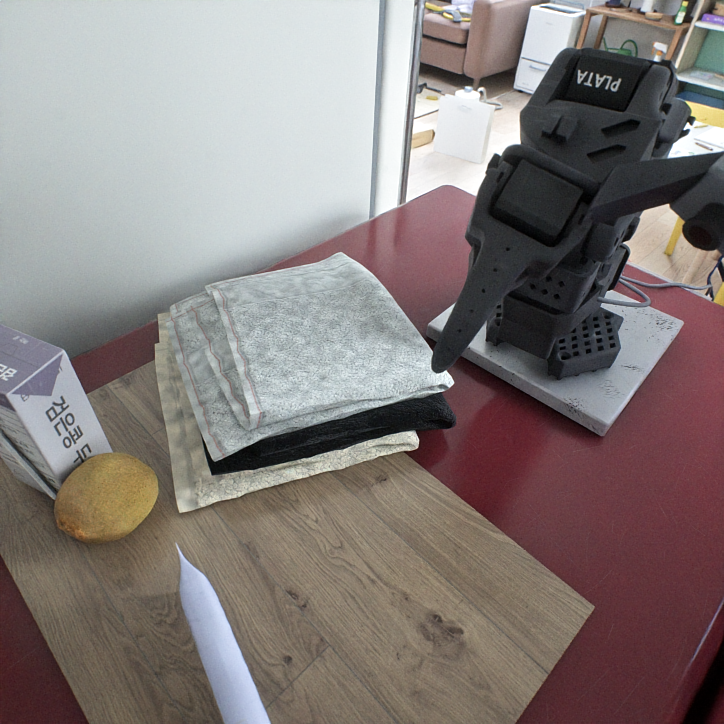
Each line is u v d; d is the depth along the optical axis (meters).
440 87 3.997
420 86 3.932
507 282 0.228
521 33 3.767
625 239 0.332
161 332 0.445
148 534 0.318
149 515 0.327
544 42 3.641
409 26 0.628
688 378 0.435
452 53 3.756
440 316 0.456
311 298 0.414
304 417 0.330
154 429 0.375
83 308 0.519
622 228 0.316
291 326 0.387
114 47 0.423
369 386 0.343
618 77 0.252
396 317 0.401
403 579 0.304
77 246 0.484
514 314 0.368
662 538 0.331
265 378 0.348
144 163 0.488
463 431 0.387
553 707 0.264
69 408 0.294
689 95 3.476
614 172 0.219
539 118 0.253
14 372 0.265
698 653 0.285
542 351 0.375
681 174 0.215
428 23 3.748
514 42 3.768
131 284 0.543
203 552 0.312
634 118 0.238
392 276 0.523
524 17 3.694
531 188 0.225
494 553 0.317
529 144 0.255
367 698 0.261
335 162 0.655
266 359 0.361
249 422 0.315
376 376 0.352
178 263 0.570
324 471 0.347
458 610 0.293
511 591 0.301
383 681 0.267
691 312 0.498
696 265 2.094
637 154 0.232
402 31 0.624
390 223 0.596
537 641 0.283
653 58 3.563
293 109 0.572
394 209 0.621
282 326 0.386
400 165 0.812
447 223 0.601
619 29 3.624
